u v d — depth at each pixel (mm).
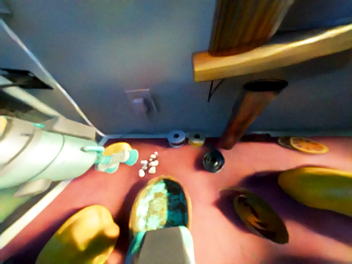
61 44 233
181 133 343
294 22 149
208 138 351
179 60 220
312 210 210
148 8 179
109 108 348
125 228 213
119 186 272
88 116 391
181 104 307
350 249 186
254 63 117
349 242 190
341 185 186
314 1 136
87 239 175
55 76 286
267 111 308
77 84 293
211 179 253
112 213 234
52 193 290
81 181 300
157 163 280
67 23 209
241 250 181
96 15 194
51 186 606
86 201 261
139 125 406
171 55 215
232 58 127
